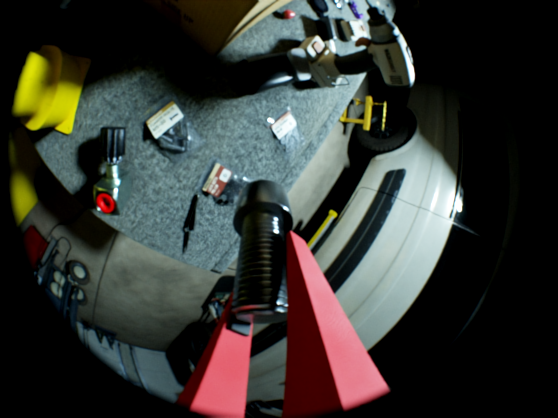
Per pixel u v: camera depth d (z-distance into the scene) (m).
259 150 0.326
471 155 2.074
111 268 0.708
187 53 0.209
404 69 0.168
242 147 0.305
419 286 0.492
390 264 0.760
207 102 0.251
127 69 0.162
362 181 1.411
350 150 1.965
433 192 0.795
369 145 1.550
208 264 0.321
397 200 1.011
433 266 0.503
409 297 0.491
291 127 0.346
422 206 0.820
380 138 1.517
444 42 1.213
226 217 0.320
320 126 0.404
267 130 0.325
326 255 1.156
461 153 0.710
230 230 0.333
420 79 3.007
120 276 0.757
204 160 0.272
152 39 0.168
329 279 0.969
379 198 1.133
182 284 1.120
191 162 0.260
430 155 0.963
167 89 0.210
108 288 0.656
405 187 1.016
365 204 1.214
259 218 0.066
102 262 0.656
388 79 0.209
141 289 0.880
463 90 0.801
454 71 1.681
